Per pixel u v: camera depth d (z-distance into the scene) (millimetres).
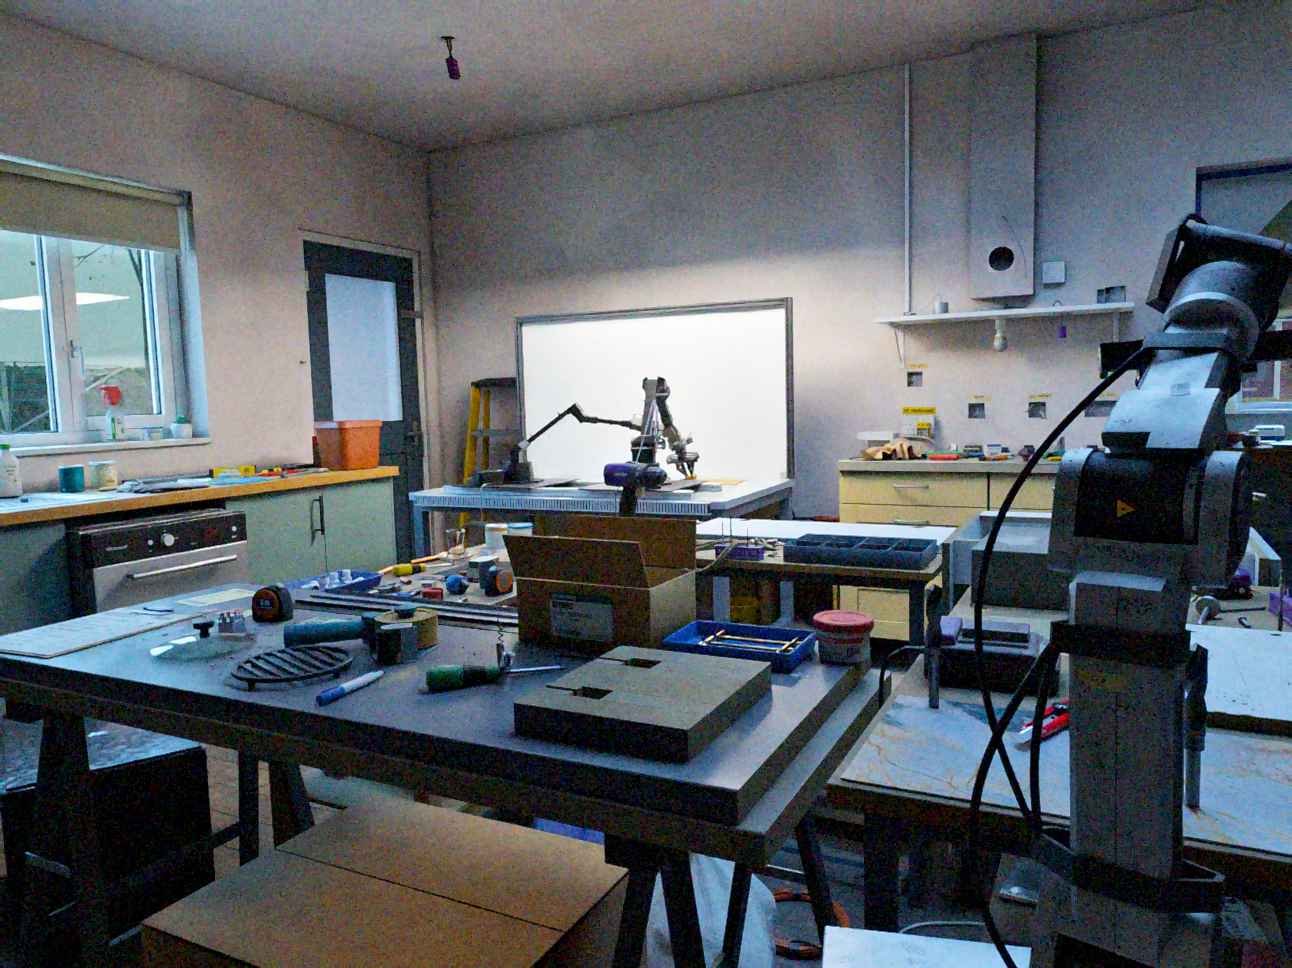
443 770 1134
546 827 2093
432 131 4918
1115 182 3766
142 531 3087
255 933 1468
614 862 1050
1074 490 536
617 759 1051
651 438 3517
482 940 1432
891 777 919
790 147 4369
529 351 4512
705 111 4546
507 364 5235
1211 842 778
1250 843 769
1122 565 505
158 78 3853
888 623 3883
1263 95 3513
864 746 1000
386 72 4019
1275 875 747
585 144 4870
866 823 933
